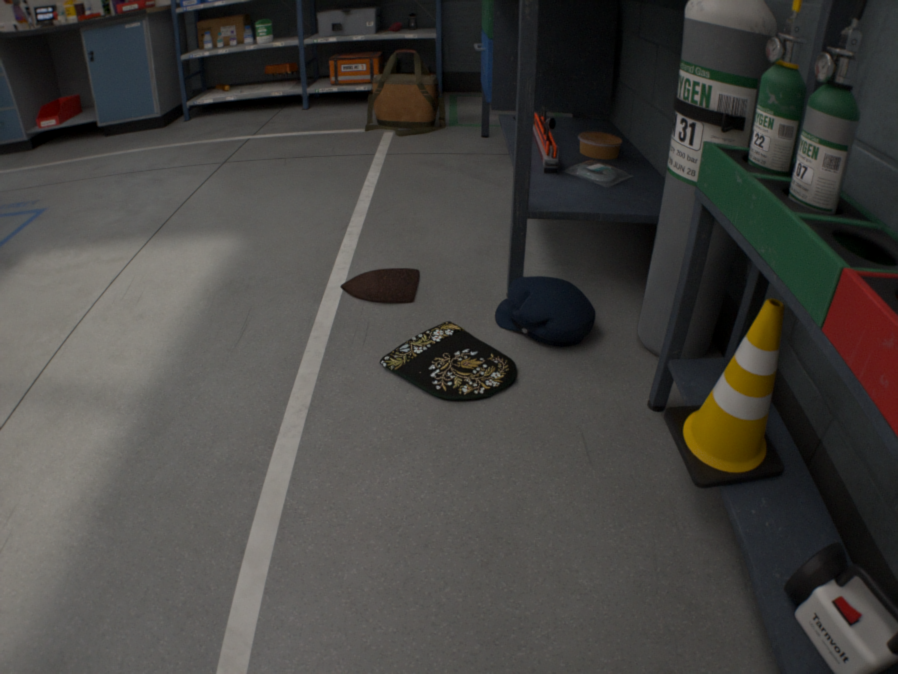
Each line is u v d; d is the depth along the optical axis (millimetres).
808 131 670
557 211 1466
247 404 1264
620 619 840
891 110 695
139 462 1104
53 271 1821
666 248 1258
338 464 1126
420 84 2904
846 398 859
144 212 2220
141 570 889
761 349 797
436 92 2989
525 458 1141
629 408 1256
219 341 1460
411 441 1180
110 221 2168
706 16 930
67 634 759
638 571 915
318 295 1643
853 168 809
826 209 701
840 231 658
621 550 953
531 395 1296
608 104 2274
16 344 1444
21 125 3314
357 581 909
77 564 877
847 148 645
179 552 931
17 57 3175
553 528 1000
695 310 1285
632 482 1082
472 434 1197
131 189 2480
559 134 2073
